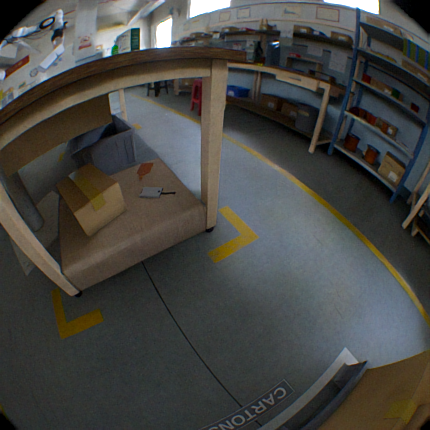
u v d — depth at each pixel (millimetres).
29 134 308
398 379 176
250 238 896
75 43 1174
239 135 1688
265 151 1496
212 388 472
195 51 297
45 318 524
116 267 648
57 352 443
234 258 822
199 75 385
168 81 3944
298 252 855
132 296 676
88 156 748
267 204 1058
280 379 490
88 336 533
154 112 2229
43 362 382
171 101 2693
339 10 590
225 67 395
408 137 1014
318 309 668
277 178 1238
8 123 156
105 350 513
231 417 393
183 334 600
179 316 644
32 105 183
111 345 532
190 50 289
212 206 785
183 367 518
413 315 563
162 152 1405
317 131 1416
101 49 3034
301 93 1887
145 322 614
